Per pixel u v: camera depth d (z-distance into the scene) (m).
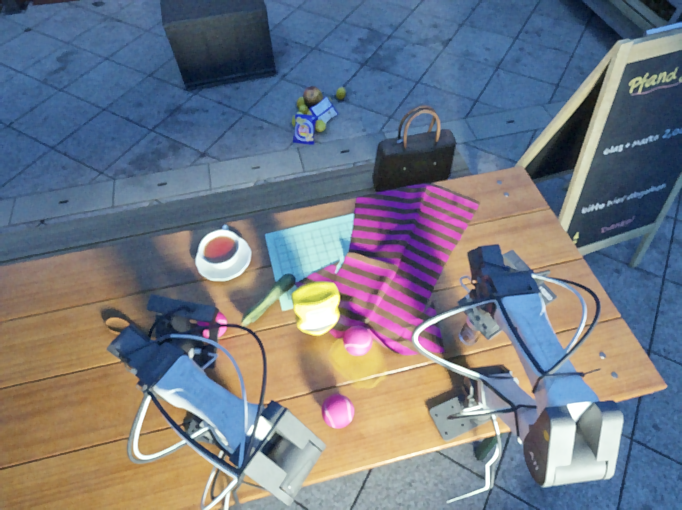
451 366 0.767
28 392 0.953
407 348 0.994
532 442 0.573
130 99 2.731
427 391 0.943
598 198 1.580
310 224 1.195
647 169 1.564
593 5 2.919
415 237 1.166
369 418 0.913
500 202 1.233
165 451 0.687
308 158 2.425
